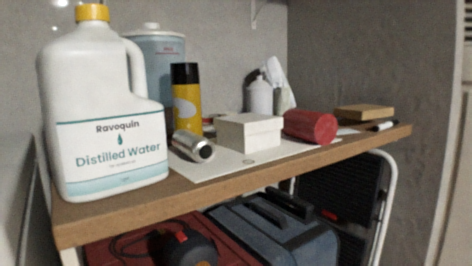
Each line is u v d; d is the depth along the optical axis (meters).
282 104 0.810
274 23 1.071
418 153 0.757
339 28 0.916
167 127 0.664
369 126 0.746
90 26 0.347
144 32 0.608
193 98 0.575
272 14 1.058
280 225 0.733
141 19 0.778
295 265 0.626
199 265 0.499
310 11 1.005
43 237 0.410
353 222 0.896
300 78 1.093
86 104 0.309
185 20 0.857
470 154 0.725
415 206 0.780
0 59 0.592
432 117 0.713
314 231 0.717
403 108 0.778
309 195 1.053
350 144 0.576
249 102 0.654
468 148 0.728
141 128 0.358
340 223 1.024
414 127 0.758
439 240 0.821
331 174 0.975
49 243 0.472
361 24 0.848
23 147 0.422
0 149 0.402
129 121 0.346
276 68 0.875
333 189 0.966
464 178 0.745
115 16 0.736
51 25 0.647
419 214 0.771
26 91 0.638
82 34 0.320
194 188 0.370
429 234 0.750
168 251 0.526
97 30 0.344
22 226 0.296
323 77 1.001
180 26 0.851
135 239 0.692
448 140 0.694
